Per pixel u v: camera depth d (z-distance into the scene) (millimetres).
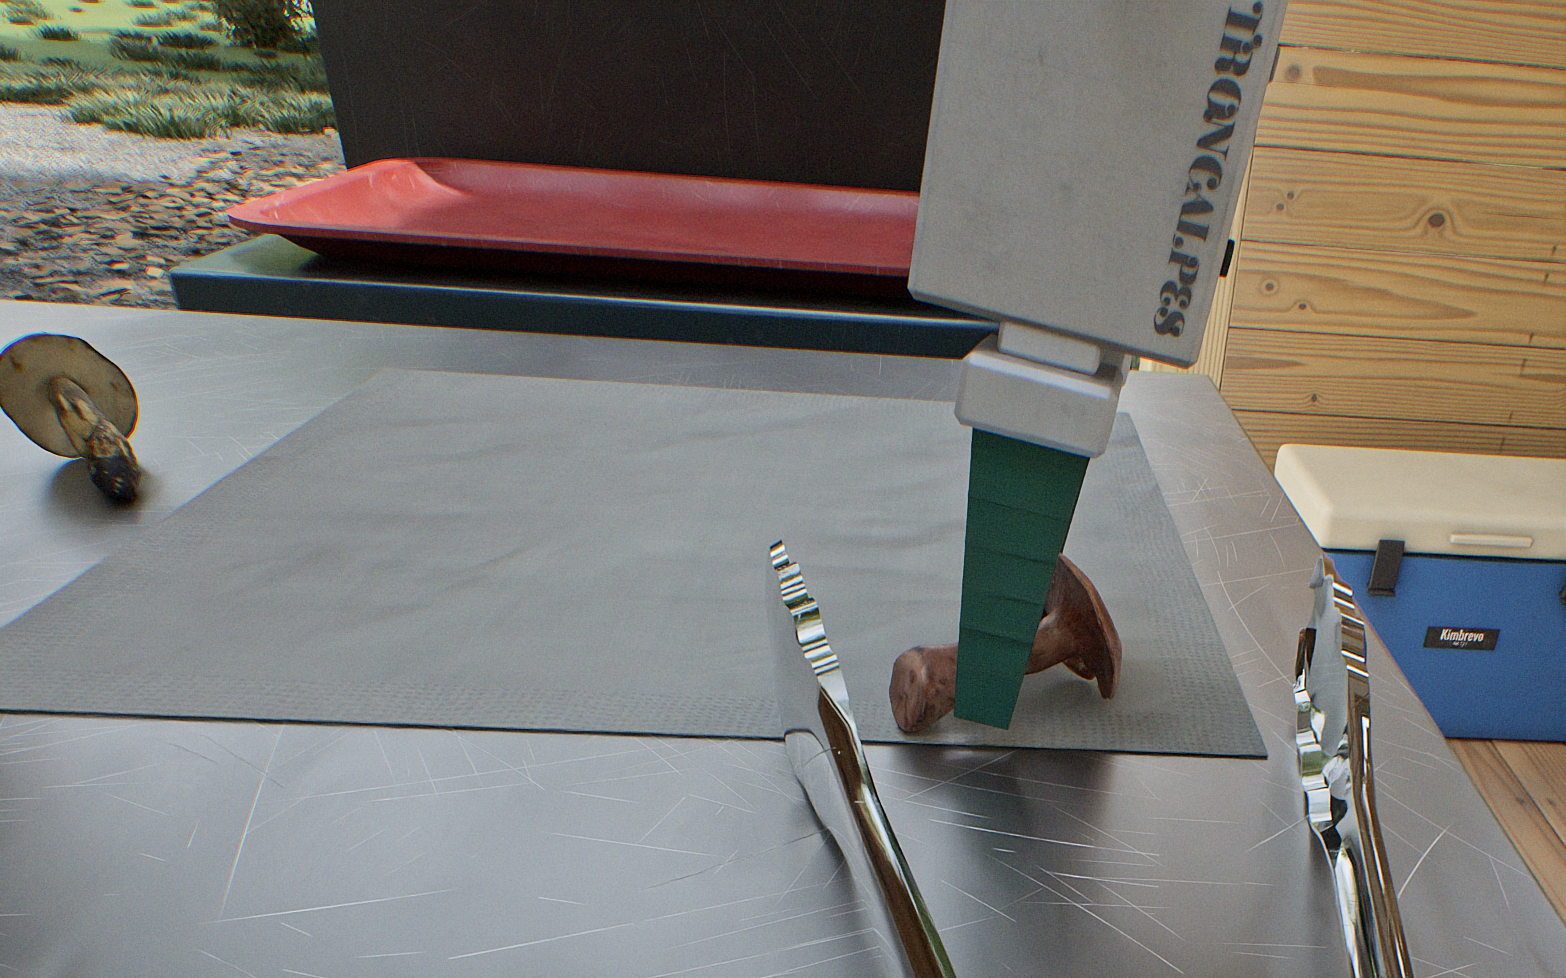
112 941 218
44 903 225
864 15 856
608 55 861
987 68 208
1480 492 2224
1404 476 2270
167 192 5772
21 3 16024
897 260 776
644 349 574
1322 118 2194
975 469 243
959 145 214
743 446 465
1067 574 293
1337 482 2212
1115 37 204
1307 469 2264
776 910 239
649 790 270
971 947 234
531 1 842
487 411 478
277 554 356
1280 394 2456
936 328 672
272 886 234
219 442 431
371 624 324
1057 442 232
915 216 891
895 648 334
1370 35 2128
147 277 4676
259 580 341
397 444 440
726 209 876
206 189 6287
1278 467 2392
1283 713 321
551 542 377
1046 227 219
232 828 248
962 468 463
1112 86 208
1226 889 255
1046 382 227
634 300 658
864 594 362
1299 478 2257
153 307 4333
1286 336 2396
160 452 419
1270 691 331
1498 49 2150
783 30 859
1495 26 2131
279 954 219
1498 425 2523
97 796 254
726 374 549
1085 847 264
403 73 861
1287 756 303
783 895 243
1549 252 2336
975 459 241
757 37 860
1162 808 279
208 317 565
